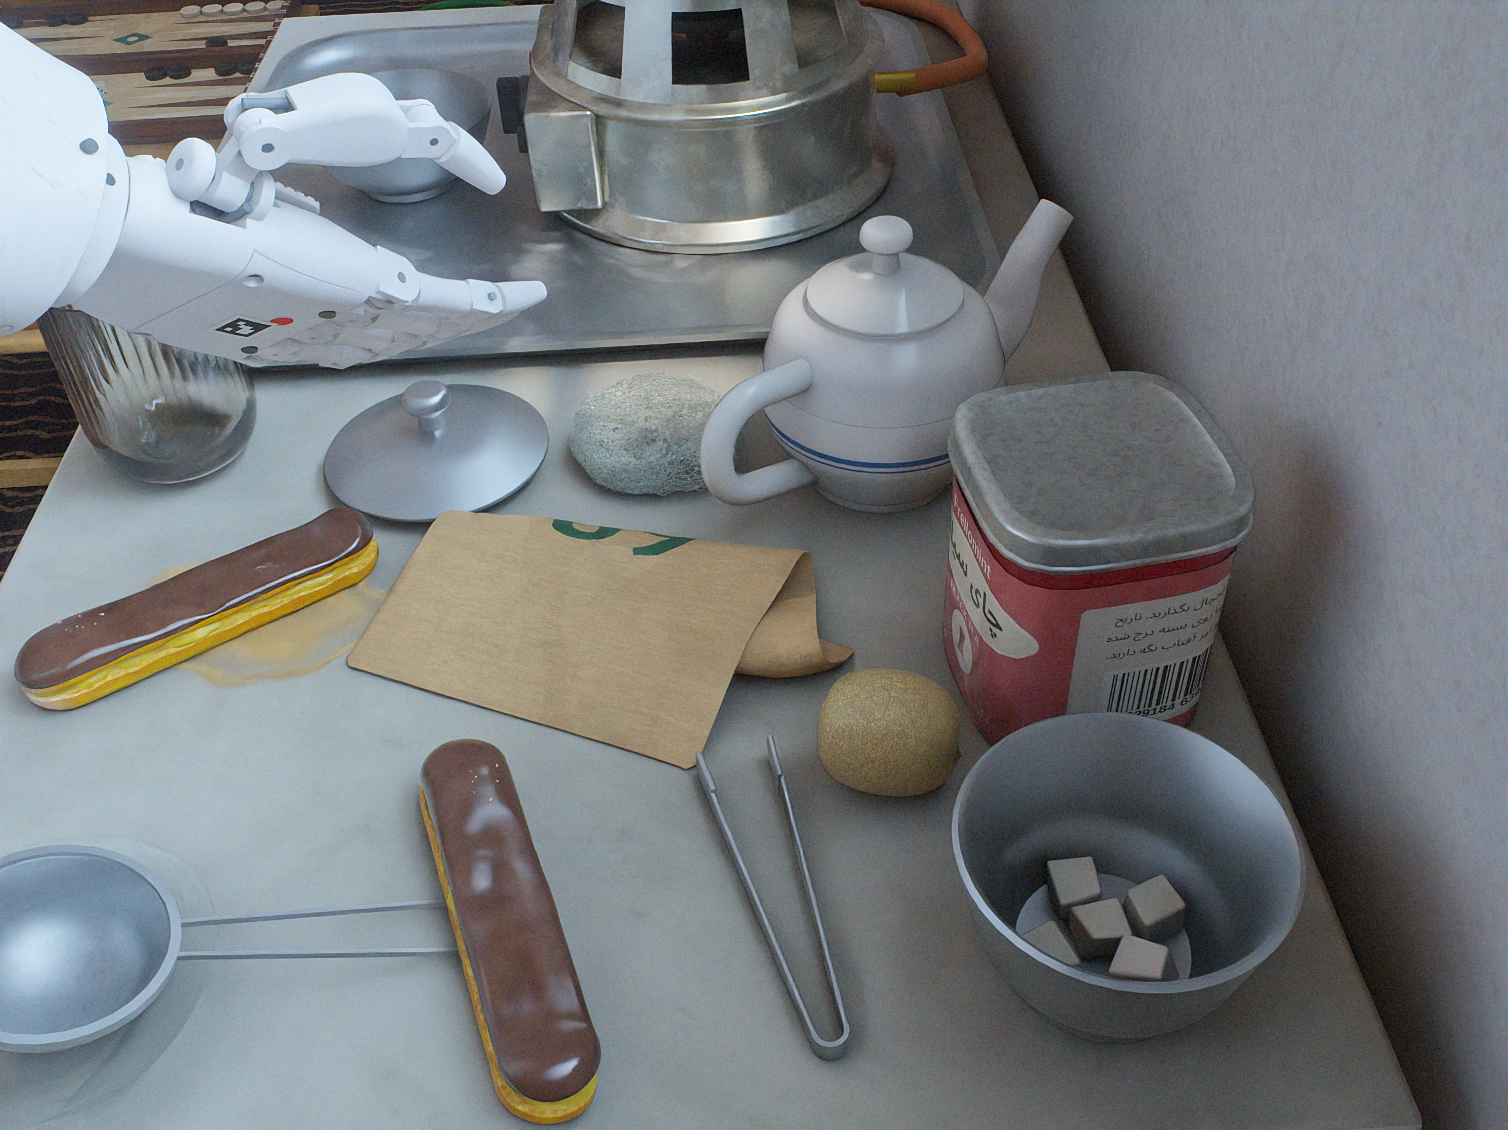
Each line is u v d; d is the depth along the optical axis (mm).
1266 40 536
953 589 527
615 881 485
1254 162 555
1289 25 515
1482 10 387
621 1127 420
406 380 711
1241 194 571
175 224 420
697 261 782
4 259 379
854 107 790
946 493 633
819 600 584
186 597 566
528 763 525
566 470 653
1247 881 436
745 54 792
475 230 815
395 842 500
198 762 530
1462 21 398
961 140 887
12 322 399
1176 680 499
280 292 452
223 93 1729
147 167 420
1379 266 456
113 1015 415
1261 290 556
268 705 550
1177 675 497
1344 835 509
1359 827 496
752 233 783
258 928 476
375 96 428
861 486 599
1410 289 437
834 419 576
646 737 526
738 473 587
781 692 547
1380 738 476
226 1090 433
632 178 777
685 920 473
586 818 505
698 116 742
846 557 603
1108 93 751
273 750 533
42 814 514
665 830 500
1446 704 430
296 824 507
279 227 442
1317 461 513
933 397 570
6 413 1783
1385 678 470
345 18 1066
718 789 513
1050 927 444
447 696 551
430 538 592
